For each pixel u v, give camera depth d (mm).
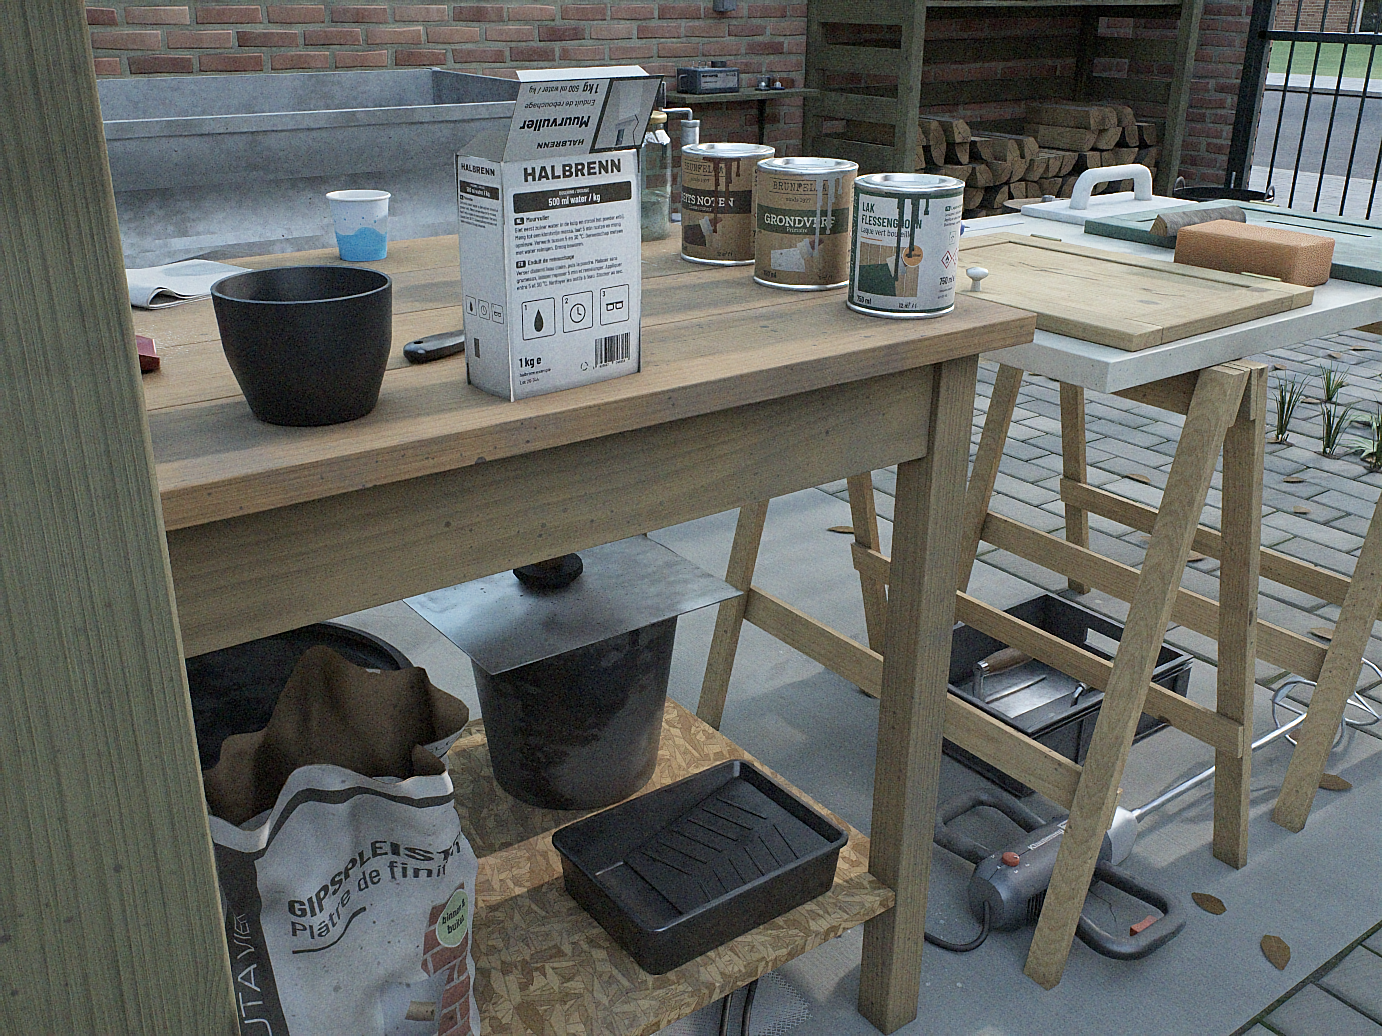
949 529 1297
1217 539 2263
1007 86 5806
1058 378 1375
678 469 1077
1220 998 1581
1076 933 1619
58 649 530
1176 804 1951
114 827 568
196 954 611
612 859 1476
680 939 1313
